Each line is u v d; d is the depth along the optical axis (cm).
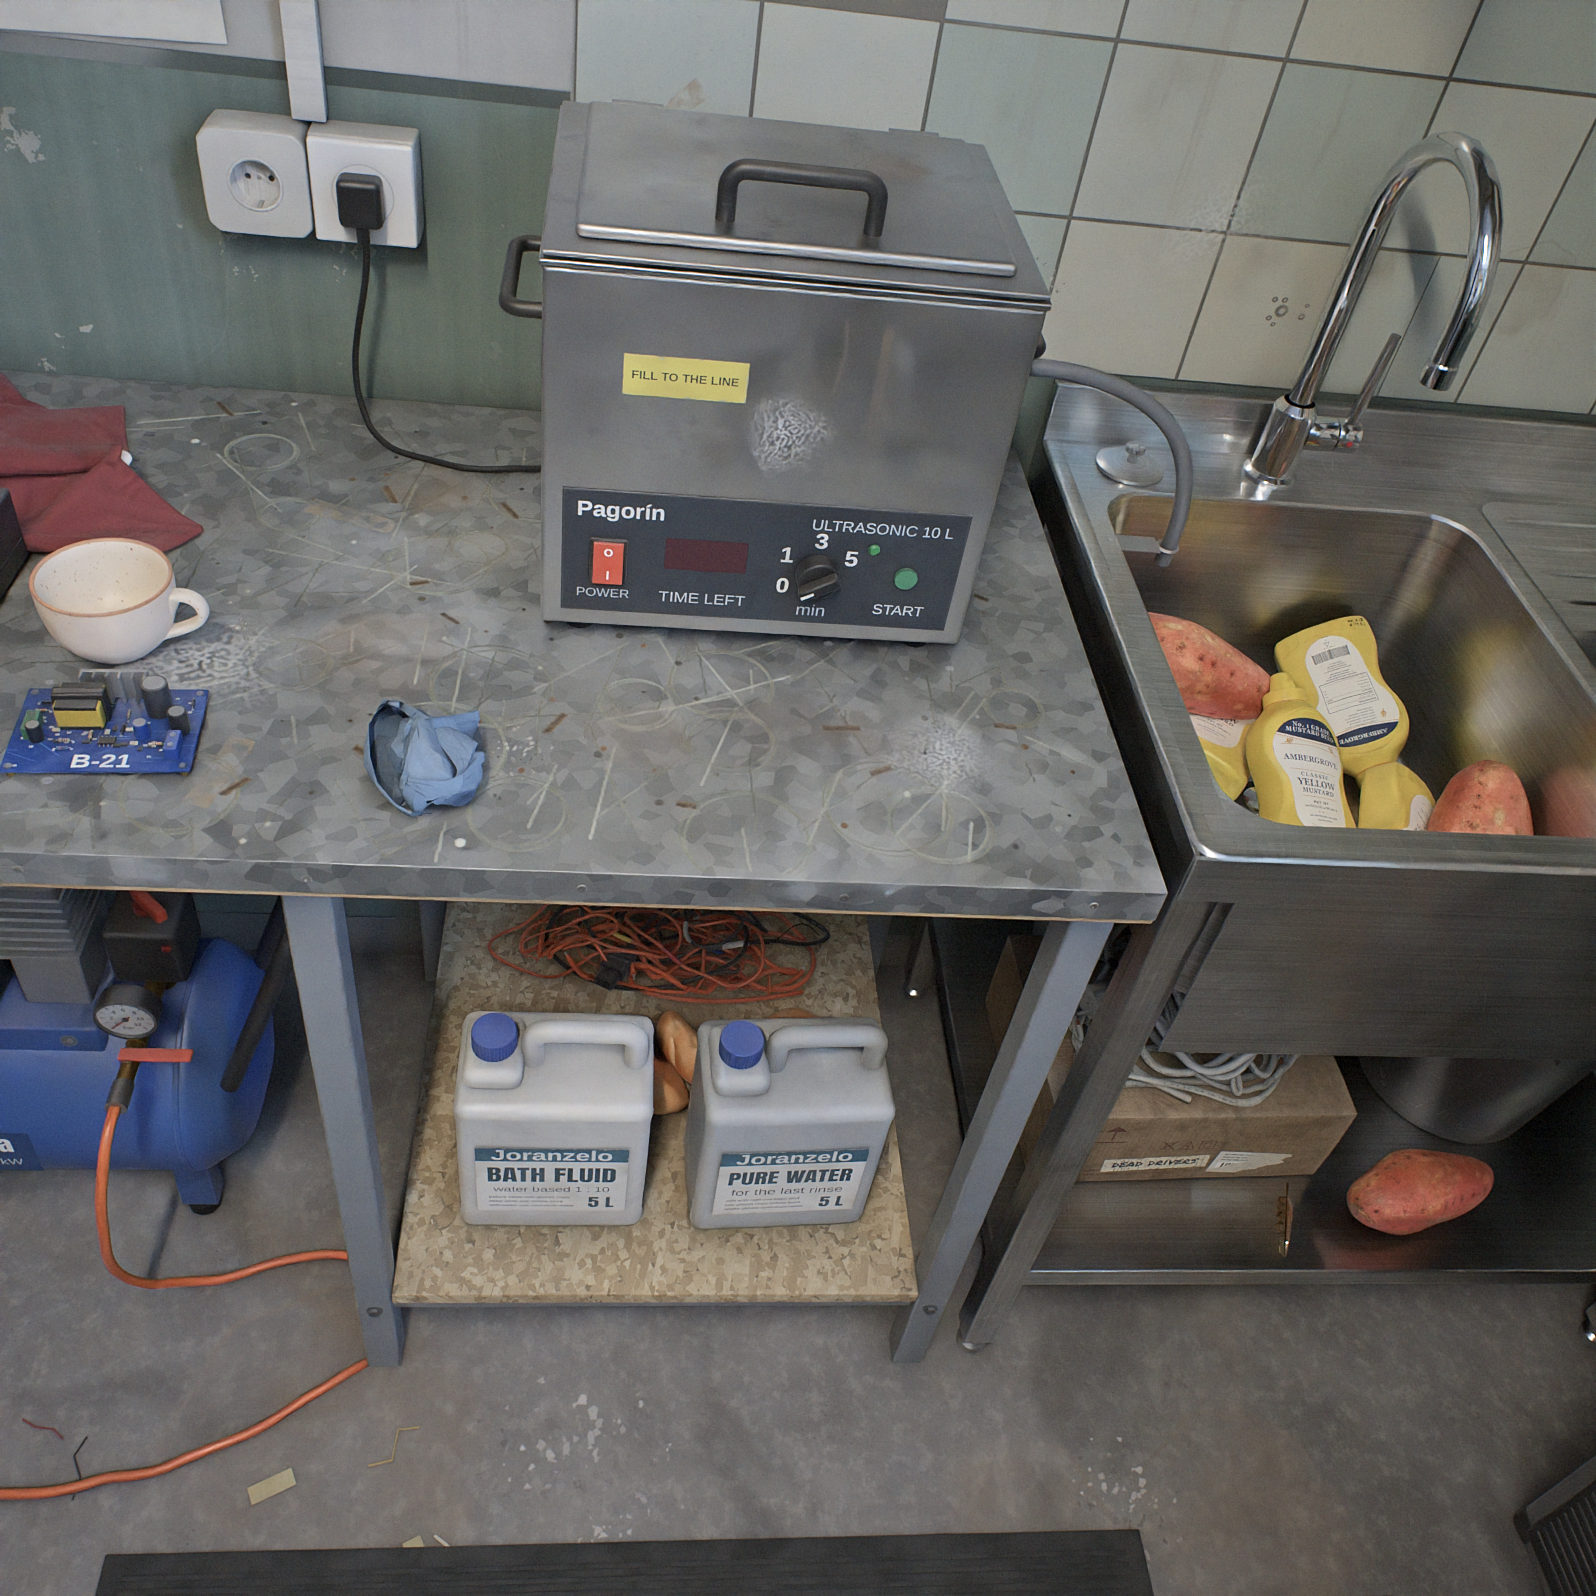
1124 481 135.4
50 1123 141.9
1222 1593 145.6
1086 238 127.4
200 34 111.4
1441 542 139.6
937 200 100.6
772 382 96.8
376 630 109.6
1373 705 140.1
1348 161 124.0
